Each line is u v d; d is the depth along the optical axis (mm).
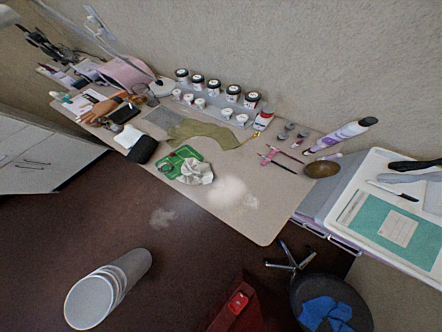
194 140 476
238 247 945
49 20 748
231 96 424
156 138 496
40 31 706
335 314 498
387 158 369
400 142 334
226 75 433
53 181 1142
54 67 827
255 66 352
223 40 333
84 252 1030
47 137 907
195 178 404
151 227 1057
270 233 336
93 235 1076
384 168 360
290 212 351
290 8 224
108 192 1218
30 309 916
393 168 344
